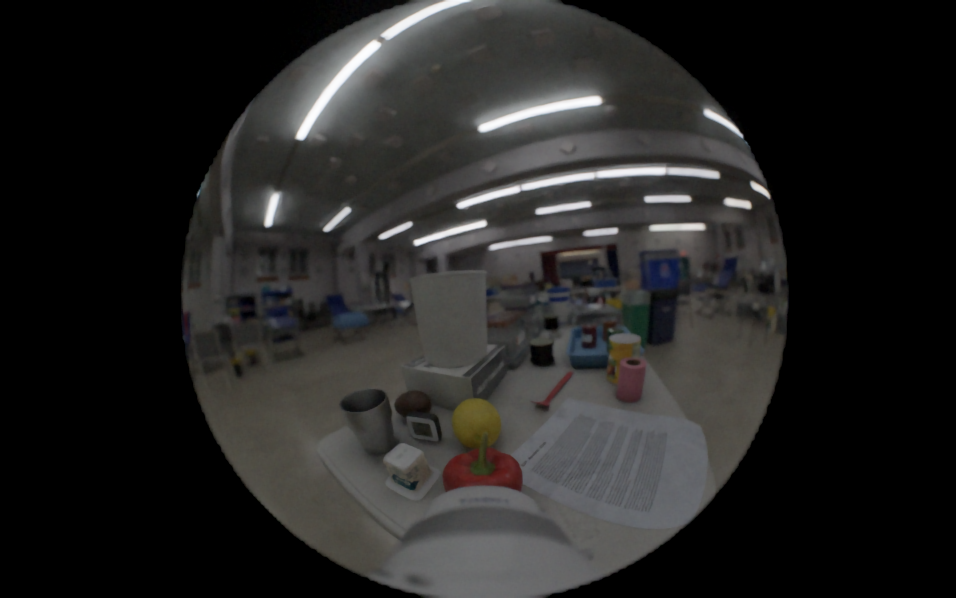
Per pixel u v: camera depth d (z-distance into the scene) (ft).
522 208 24.724
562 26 2.019
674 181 12.927
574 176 15.455
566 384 1.326
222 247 6.171
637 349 1.080
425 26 2.184
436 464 0.686
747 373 1.899
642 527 0.173
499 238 32.040
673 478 0.297
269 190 8.399
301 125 4.973
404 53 3.479
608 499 0.366
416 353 10.164
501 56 4.356
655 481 0.339
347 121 6.474
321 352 10.279
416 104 6.906
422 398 1.049
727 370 2.730
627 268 37.529
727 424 1.280
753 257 12.075
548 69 4.924
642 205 21.206
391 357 9.555
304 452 2.281
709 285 7.765
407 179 14.618
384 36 2.044
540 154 11.194
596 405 0.980
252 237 11.925
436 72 5.034
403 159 11.711
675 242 31.095
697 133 5.092
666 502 0.214
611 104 6.380
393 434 0.807
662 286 15.411
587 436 0.746
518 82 5.995
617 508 0.310
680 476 0.282
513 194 20.292
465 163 13.648
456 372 1.168
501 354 1.581
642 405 0.831
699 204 16.184
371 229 19.837
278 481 1.120
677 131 6.129
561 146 10.258
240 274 11.876
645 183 14.721
